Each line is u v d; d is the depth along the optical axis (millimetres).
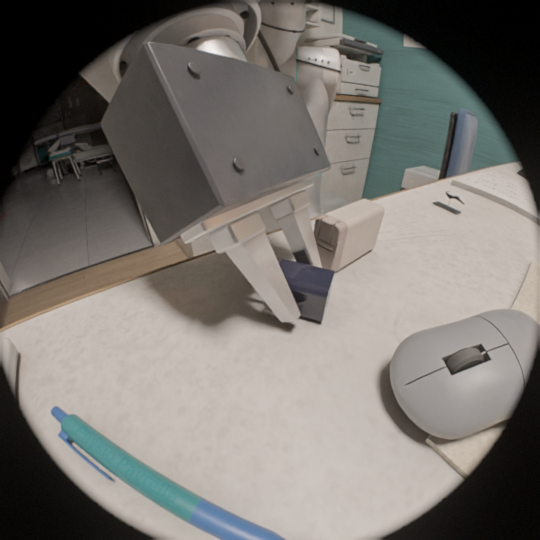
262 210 775
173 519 82
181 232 114
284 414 119
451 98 1243
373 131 1747
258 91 122
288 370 138
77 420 102
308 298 154
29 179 3862
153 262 1546
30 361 136
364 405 121
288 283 155
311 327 163
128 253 1631
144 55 77
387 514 82
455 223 297
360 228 198
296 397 125
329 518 83
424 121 1449
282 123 134
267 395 126
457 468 90
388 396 124
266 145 119
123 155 111
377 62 1518
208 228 107
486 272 212
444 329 115
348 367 139
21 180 3955
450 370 99
